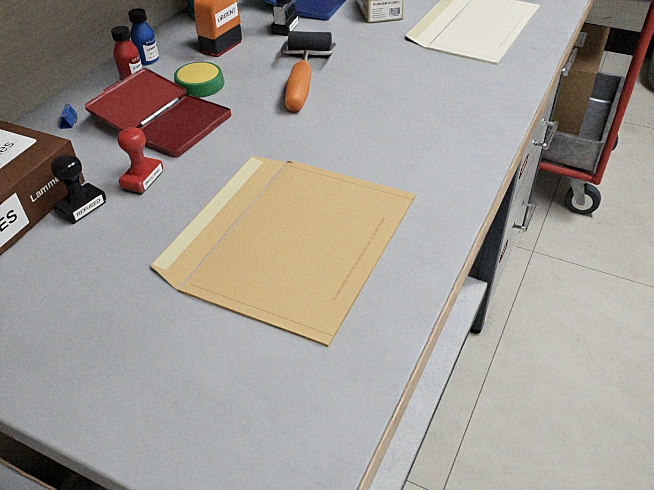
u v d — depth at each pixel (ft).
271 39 3.288
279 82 2.972
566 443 4.607
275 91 2.914
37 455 3.602
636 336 5.285
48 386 1.788
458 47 3.154
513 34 3.242
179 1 3.551
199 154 2.573
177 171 2.494
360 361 1.827
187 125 2.669
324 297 1.988
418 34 3.263
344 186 2.383
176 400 1.747
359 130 2.672
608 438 4.628
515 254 6.005
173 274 2.080
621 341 5.251
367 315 1.949
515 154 2.534
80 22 2.964
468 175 2.437
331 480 1.573
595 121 6.544
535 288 5.691
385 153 2.551
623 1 8.368
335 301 1.975
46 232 2.253
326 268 2.078
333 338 1.888
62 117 2.697
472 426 4.721
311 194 2.353
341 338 1.888
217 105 2.780
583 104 5.784
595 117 6.597
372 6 3.336
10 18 2.628
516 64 3.047
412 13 3.475
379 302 1.986
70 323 1.951
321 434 1.663
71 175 2.182
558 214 6.400
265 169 2.477
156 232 2.241
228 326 1.930
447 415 4.792
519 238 6.161
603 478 4.413
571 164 6.013
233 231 2.233
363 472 1.588
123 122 2.654
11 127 2.387
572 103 5.822
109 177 2.475
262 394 1.755
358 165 2.497
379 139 2.622
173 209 2.329
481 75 2.979
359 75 3.003
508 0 3.538
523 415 4.778
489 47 3.147
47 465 3.710
